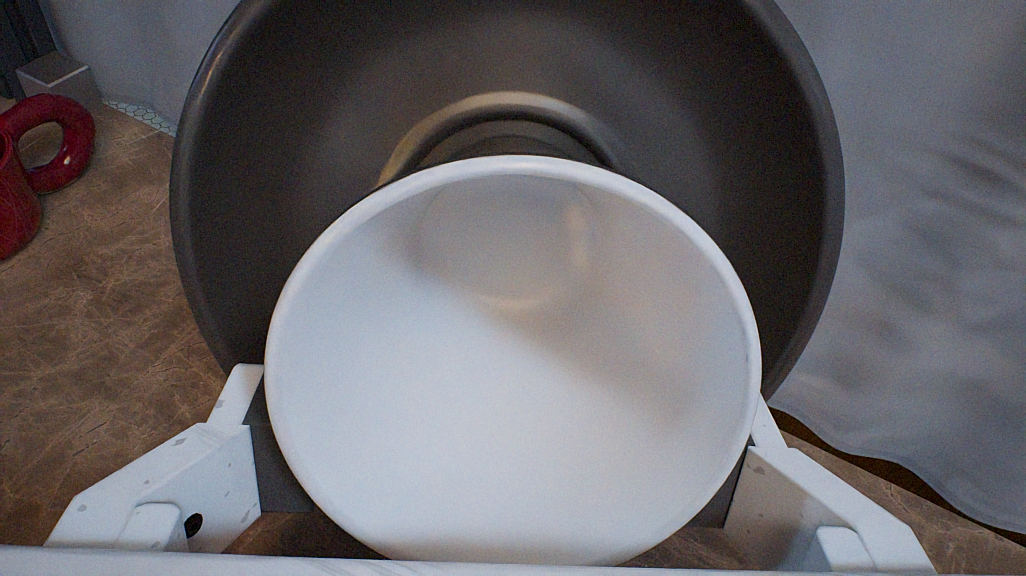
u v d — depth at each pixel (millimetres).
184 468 101
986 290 325
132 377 427
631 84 144
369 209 86
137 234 504
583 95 145
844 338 386
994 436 368
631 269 129
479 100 144
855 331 378
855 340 381
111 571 77
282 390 97
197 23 490
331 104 144
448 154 149
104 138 571
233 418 112
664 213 87
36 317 452
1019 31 264
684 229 88
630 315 131
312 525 375
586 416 128
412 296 140
